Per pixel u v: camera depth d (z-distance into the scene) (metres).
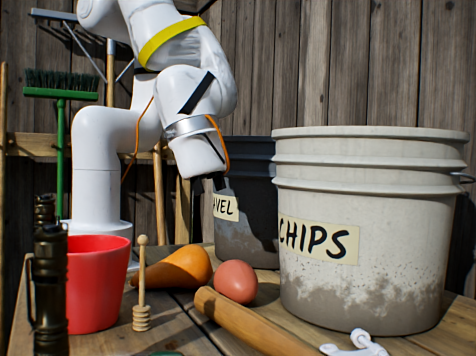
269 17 1.299
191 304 0.550
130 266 0.706
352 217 0.452
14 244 1.638
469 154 0.678
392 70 0.833
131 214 1.830
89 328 0.444
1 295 1.415
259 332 0.393
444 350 0.432
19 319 0.477
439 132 0.434
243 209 0.731
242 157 0.715
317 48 1.067
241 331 0.416
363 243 0.450
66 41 1.675
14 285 1.645
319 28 1.060
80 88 1.570
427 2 0.756
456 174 0.446
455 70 0.702
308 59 1.104
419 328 0.467
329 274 0.470
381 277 0.451
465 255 0.682
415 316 0.463
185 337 0.449
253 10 1.397
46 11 1.548
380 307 0.455
